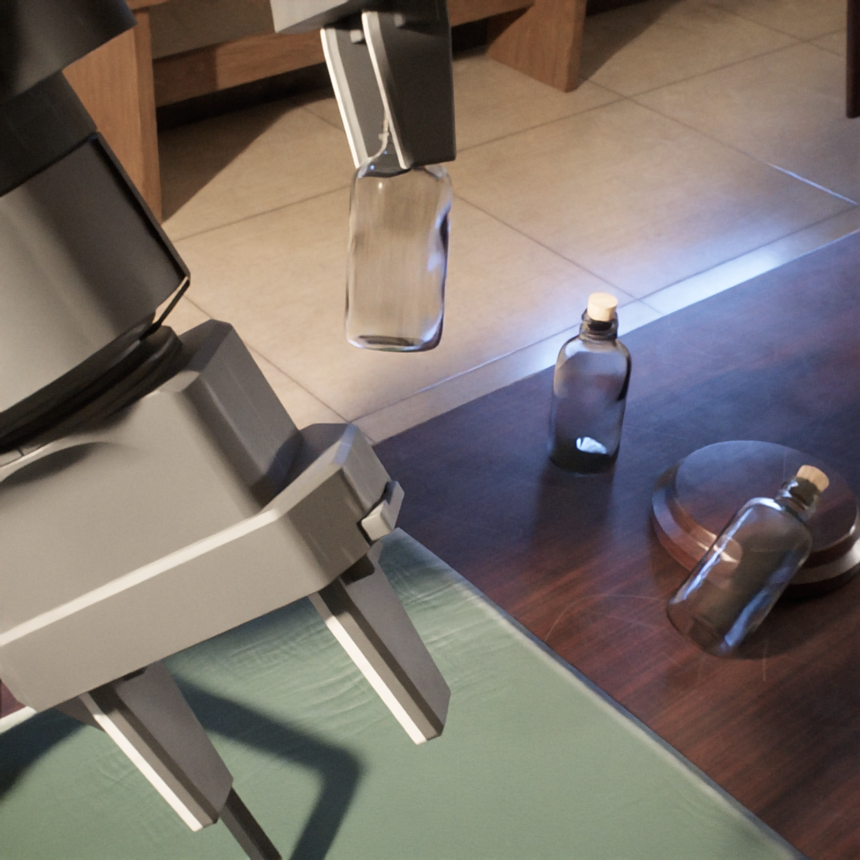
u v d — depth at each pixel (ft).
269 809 1.992
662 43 11.196
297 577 1.199
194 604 1.222
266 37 8.813
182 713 1.408
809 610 2.375
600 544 2.484
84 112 1.187
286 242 8.378
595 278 8.211
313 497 1.193
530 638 2.287
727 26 11.563
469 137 9.650
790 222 8.880
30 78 1.088
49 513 1.213
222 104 9.705
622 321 7.849
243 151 9.316
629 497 2.593
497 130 9.760
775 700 2.208
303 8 1.861
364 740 2.101
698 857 1.962
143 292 1.157
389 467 2.631
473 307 7.893
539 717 2.153
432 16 1.780
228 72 8.747
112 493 1.198
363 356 7.449
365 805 2.006
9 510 1.215
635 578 2.418
